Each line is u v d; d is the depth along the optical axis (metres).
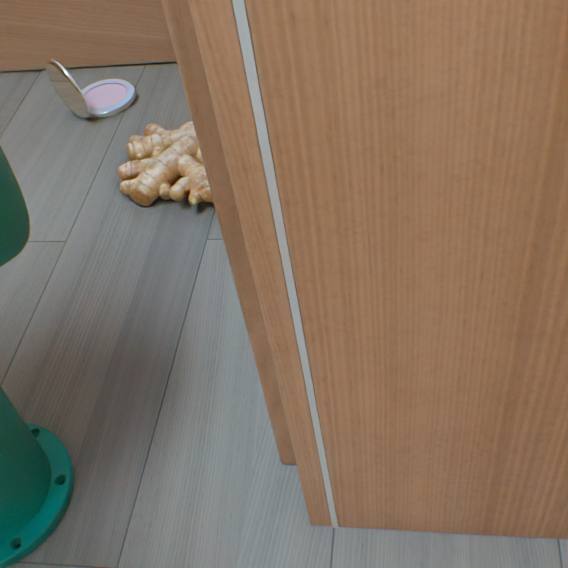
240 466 0.598
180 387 0.659
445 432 0.448
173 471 0.602
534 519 0.509
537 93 0.282
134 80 1.025
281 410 0.500
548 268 0.345
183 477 0.598
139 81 1.021
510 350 0.388
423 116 0.295
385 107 0.294
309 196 0.331
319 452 0.481
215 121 0.341
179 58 0.320
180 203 0.832
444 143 0.303
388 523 0.538
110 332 0.714
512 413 0.427
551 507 0.495
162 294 0.739
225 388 0.652
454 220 0.331
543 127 0.292
